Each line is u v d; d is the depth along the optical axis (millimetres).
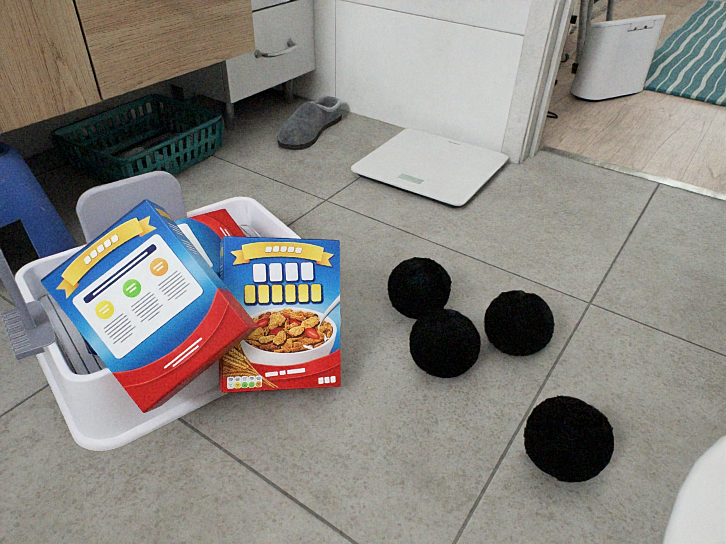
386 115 1611
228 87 1416
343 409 812
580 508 704
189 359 692
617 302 1019
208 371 804
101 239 704
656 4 2846
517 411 818
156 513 683
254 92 1494
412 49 1462
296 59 1584
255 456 747
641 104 1785
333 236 1160
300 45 1576
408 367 879
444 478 730
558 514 697
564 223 1224
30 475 720
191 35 1114
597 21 2573
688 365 901
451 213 1244
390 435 779
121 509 687
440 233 1180
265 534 666
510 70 1343
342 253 1114
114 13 971
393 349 909
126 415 749
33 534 662
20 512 682
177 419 791
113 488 708
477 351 834
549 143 1544
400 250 1128
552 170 1419
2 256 687
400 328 948
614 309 1003
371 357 894
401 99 1556
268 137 1527
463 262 1101
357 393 836
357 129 1585
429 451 761
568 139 1567
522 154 1431
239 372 755
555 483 729
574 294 1033
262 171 1374
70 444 756
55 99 941
